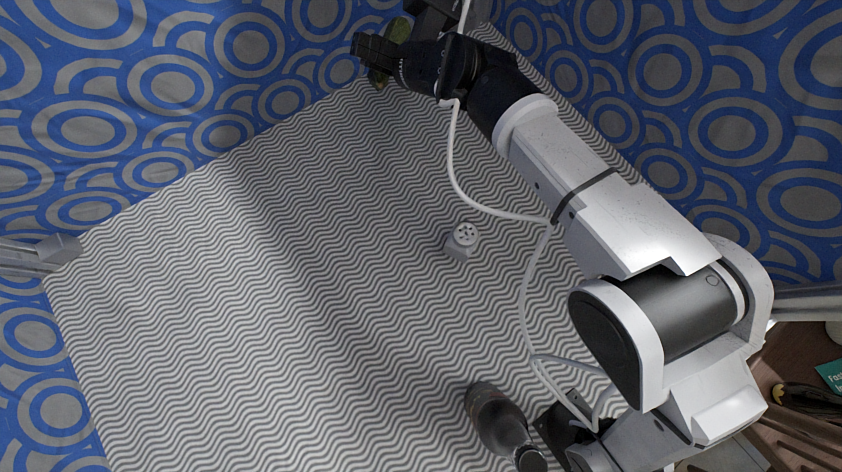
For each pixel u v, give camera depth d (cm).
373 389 50.4
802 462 71.6
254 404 49.9
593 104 60.3
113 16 36.6
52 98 39.4
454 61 28.3
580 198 20.9
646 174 59.3
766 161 42.5
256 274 55.5
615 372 20.1
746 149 43.6
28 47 34.6
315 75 59.9
